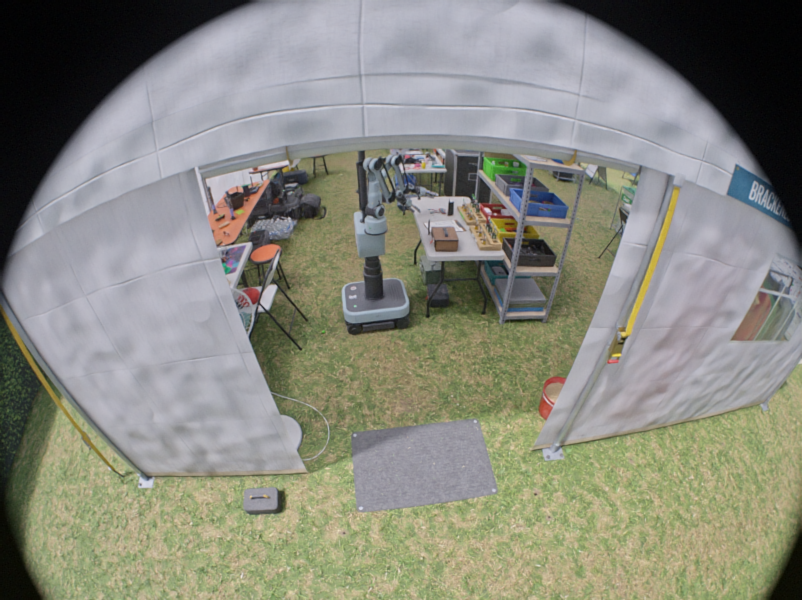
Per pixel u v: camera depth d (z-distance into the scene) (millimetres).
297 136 835
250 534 2132
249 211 3442
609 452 2471
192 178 888
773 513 1930
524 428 2637
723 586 1667
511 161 3106
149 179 810
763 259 1247
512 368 2997
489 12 553
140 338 1340
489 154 3121
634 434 2558
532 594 1893
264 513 2205
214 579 1915
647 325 1620
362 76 715
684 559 1887
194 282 1198
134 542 1993
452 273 3835
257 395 1735
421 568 2030
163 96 614
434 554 2085
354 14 551
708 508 2102
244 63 614
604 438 2562
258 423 1912
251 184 3987
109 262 1022
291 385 2894
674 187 971
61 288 1029
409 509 2271
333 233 4449
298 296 3613
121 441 1930
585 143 887
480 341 3190
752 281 1378
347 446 2556
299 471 2372
